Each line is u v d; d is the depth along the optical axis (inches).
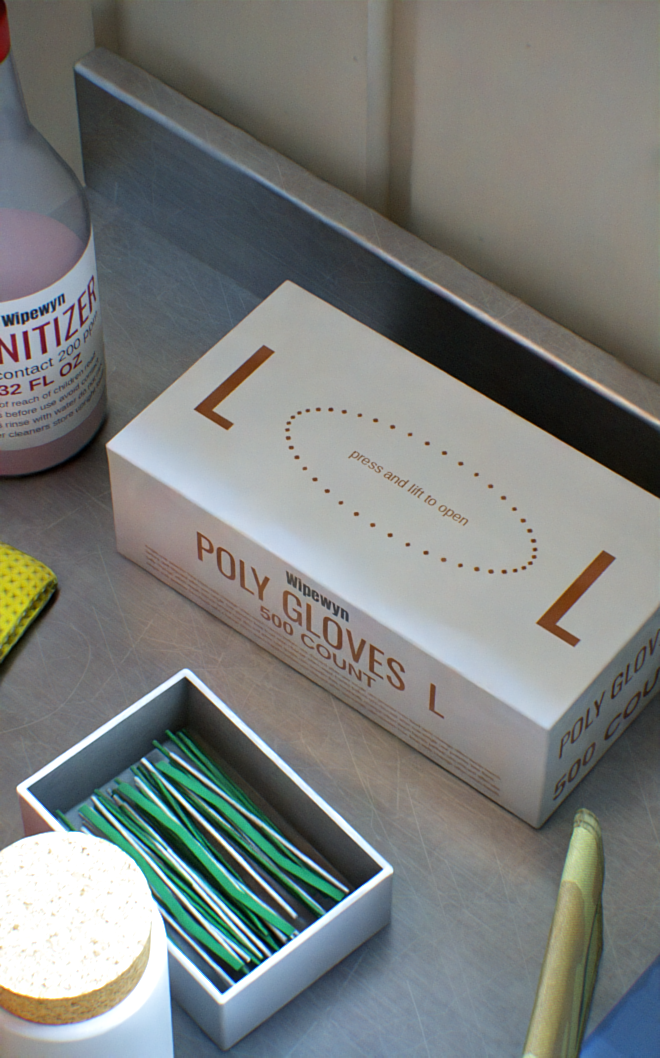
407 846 43.74
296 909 42.88
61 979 36.72
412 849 43.71
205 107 51.56
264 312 47.10
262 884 42.42
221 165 49.43
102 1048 37.62
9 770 44.68
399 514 44.27
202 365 46.33
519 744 42.51
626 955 42.48
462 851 43.68
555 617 42.94
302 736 45.09
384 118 48.57
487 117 45.85
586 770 44.46
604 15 42.27
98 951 36.99
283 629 45.21
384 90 48.04
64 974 36.76
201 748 44.37
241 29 49.18
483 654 42.49
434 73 46.10
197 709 44.38
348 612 43.41
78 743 43.15
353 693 45.04
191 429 45.42
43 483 48.52
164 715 44.31
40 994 36.58
